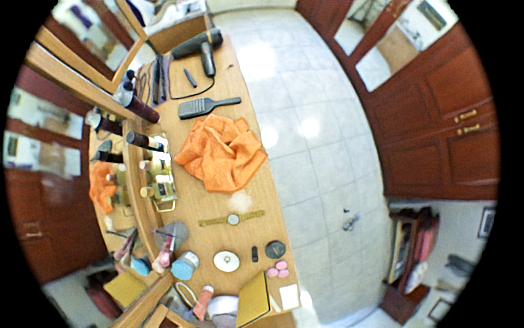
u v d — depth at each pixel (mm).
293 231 1139
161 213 420
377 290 983
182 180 435
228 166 425
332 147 1232
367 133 1259
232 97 471
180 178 436
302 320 966
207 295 333
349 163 1216
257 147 422
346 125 1263
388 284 858
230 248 411
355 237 1124
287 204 1169
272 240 416
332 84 1320
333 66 1357
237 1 1286
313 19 1265
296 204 1169
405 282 578
